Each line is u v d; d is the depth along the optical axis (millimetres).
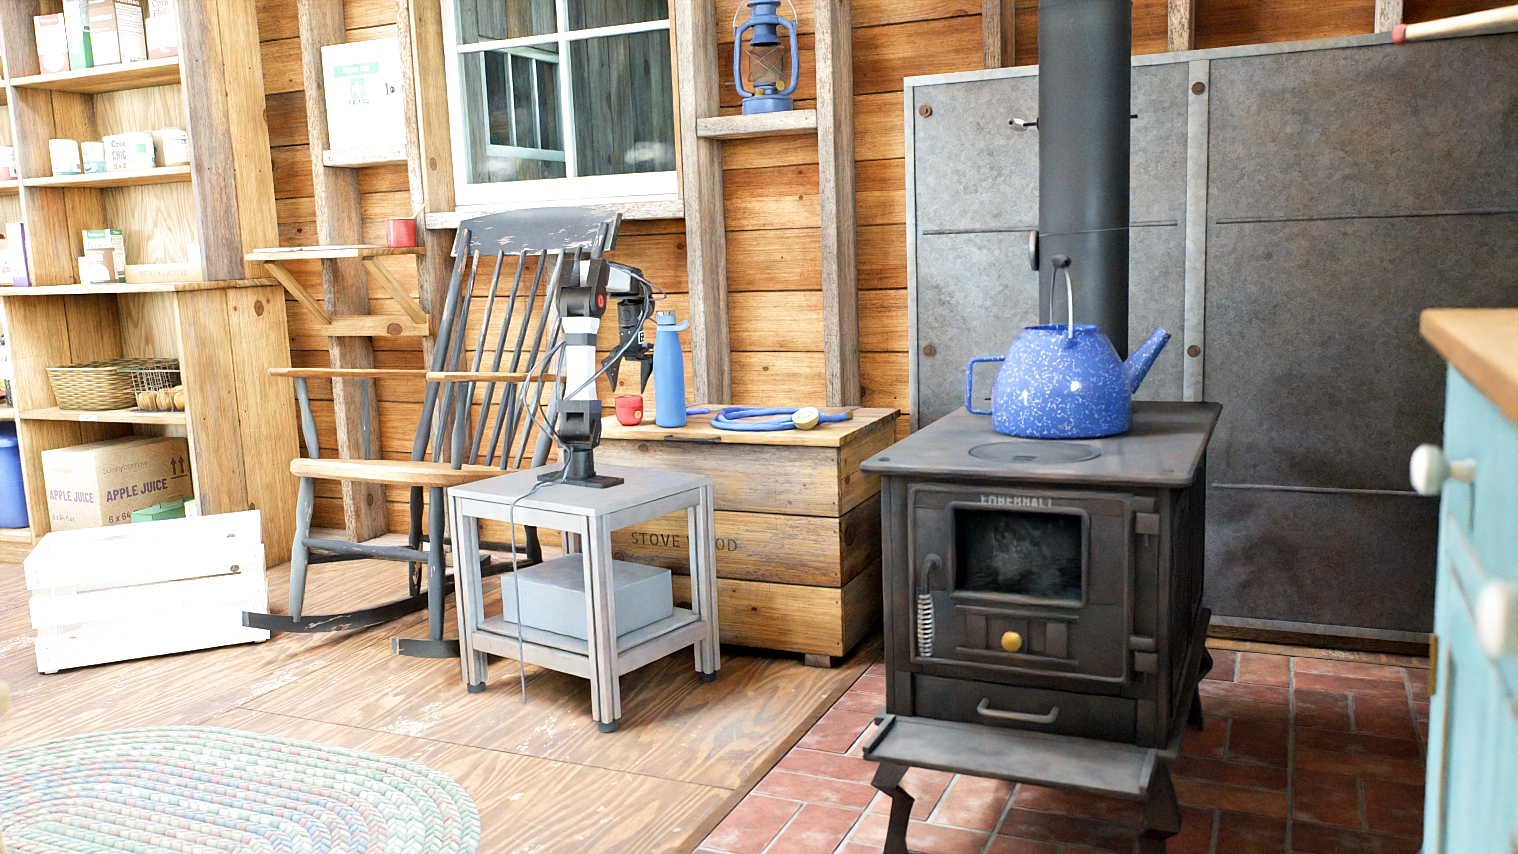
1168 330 2664
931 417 2917
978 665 1704
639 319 2778
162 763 2279
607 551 2306
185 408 3427
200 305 3442
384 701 2557
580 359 2509
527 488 2488
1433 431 2484
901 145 3022
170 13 3578
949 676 1748
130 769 2256
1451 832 911
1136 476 1570
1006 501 1653
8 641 3069
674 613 2594
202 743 2361
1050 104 2035
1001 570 2217
